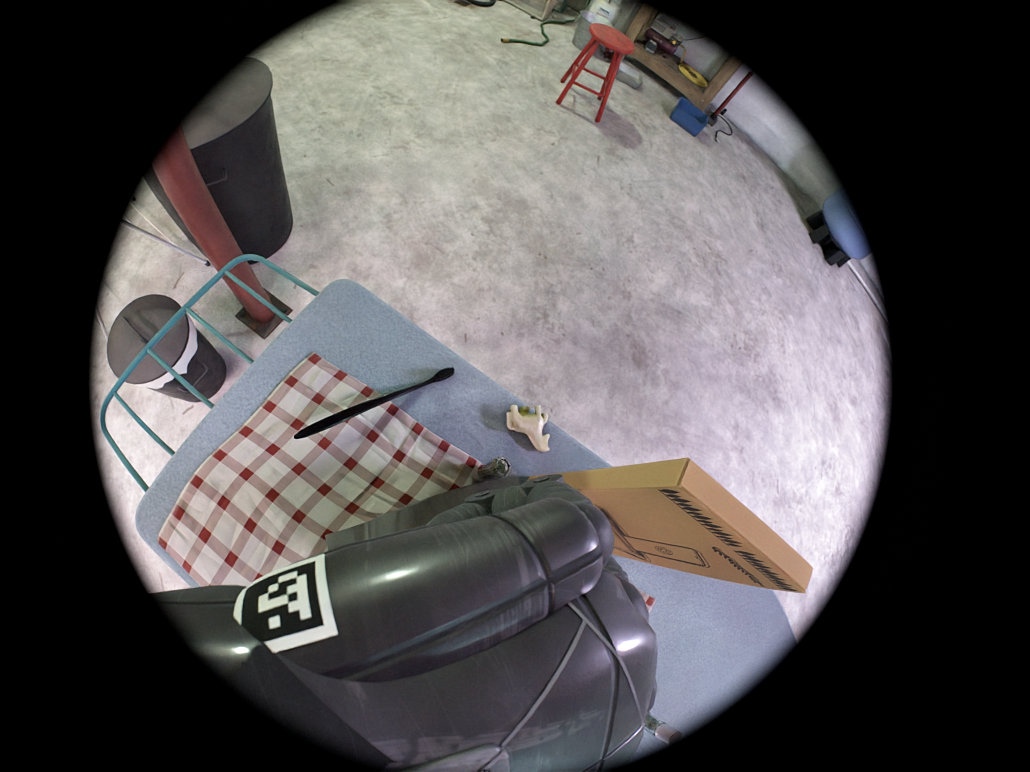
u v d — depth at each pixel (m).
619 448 1.463
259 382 0.370
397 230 1.480
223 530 0.319
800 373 1.957
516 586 0.054
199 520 0.314
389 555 0.052
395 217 1.496
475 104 1.852
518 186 1.740
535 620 0.055
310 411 0.375
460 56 1.966
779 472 1.683
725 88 2.531
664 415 1.574
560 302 1.597
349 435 0.379
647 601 0.410
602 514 0.071
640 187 2.012
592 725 0.051
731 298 1.950
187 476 0.324
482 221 1.613
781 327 2.023
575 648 0.054
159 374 0.793
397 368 0.416
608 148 2.046
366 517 0.360
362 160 1.540
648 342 1.671
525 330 1.505
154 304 0.819
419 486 0.383
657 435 1.533
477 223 1.602
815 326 2.157
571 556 0.060
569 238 1.726
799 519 1.640
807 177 2.655
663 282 1.820
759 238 2.244
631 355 1.620
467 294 1.480
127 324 0.741
